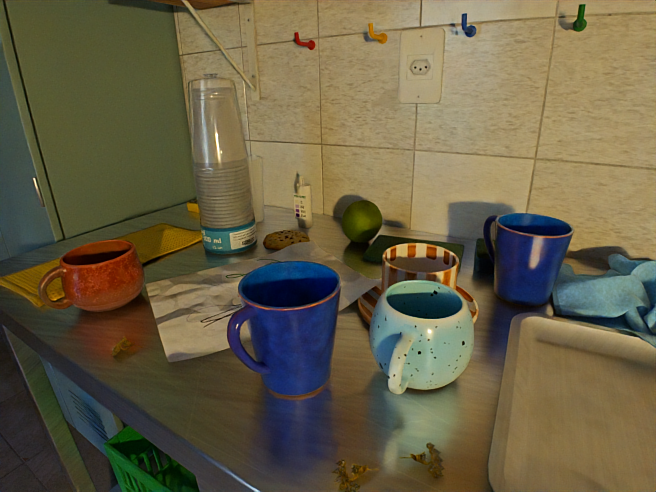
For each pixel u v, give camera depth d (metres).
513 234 0.434
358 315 0.457
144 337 0.422
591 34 0.496
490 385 0.341
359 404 0.325
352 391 0.340
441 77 0.618
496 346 0.394
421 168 0.691
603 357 0.367
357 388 0.344
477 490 0.249
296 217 0.751
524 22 0.533
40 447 1.254
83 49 0.730
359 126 0.728
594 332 0.379
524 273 0.443
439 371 0.308
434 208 0.703
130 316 0.463
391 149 0.711
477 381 0.347
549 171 0.582
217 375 0.363
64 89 0.716
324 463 0.273
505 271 0.461
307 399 0.332
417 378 0.313
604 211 0.559
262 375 0.341
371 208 0.640
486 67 0.580
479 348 0.392
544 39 0.527
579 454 0.267
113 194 0.844
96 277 0.441
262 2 0.749
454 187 0.671
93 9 0.730
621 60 0.488
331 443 0.289
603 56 0.497
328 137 0.773
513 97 0.574
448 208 0.689
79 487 0.778
